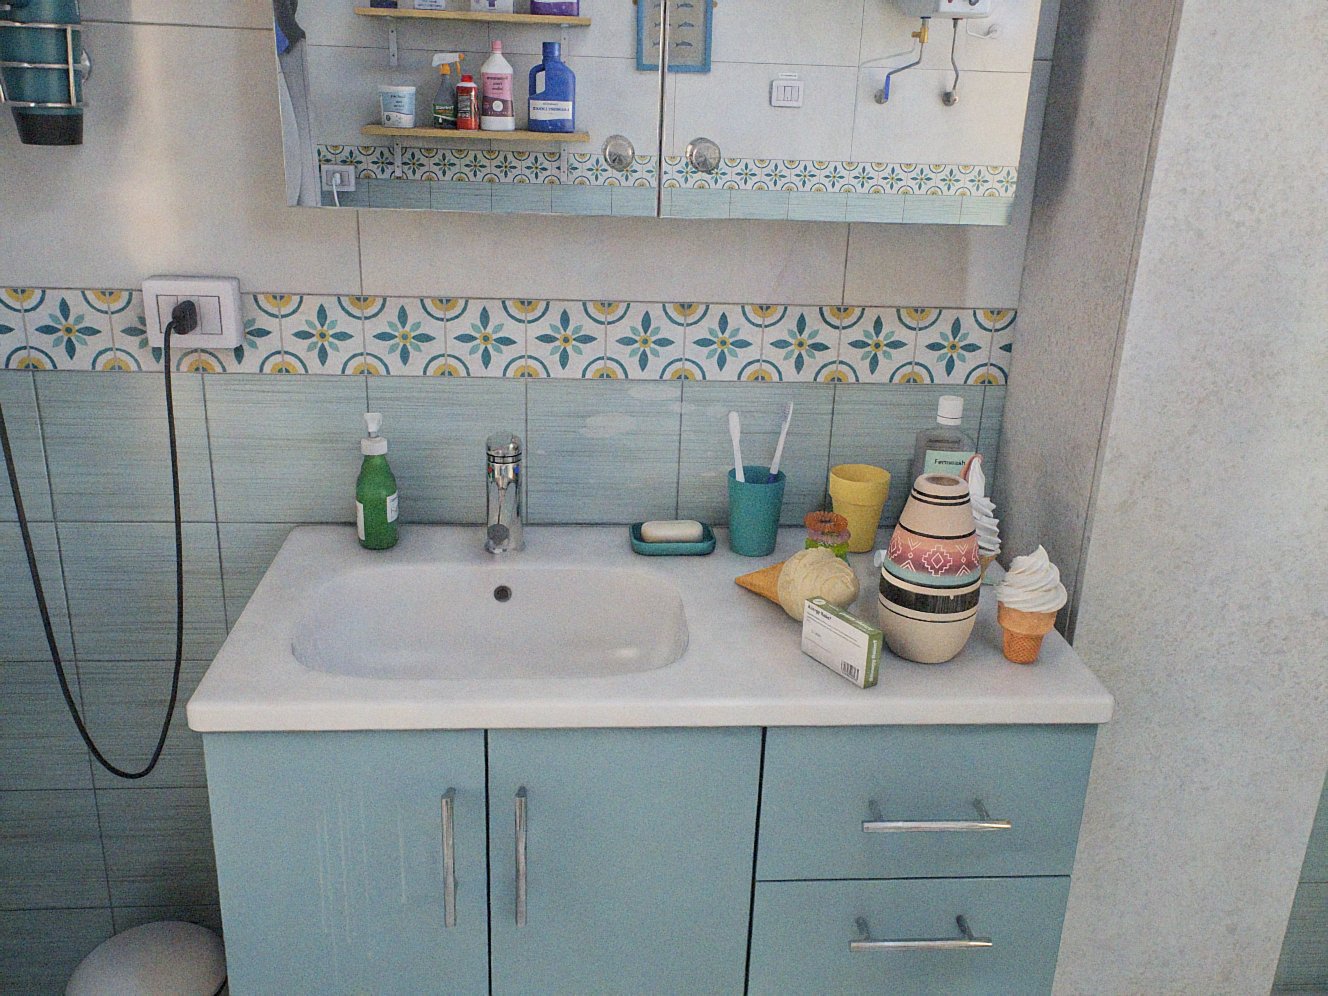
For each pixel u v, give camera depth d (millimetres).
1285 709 1401
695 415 1537
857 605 1366
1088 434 1310
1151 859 1461
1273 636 1366
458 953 1239
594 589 1453
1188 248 1202
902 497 1599
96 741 1631
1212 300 1223
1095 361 1294
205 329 1413
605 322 1485
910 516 1201
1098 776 1413
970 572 1197
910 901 1261
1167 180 1177
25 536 1209
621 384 1516
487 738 1178
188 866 1710
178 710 1625
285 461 1516
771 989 1287
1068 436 1362
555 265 1458
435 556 1457
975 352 1536
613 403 1523
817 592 1276
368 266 1441
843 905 1256
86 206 1393
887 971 1291
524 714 1133
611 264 1463
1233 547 1322
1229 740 1410
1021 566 1212
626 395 1521
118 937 1627
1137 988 1530
